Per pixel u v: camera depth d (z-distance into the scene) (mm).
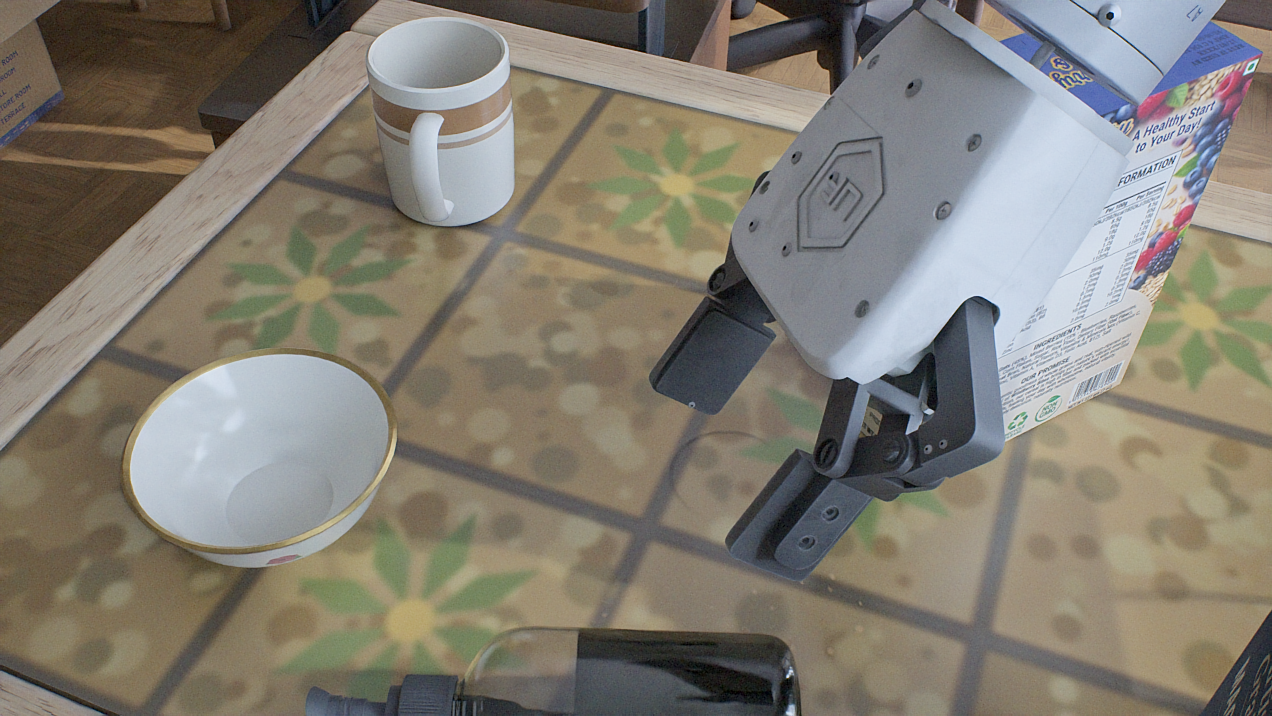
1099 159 327
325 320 662
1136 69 331
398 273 690
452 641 522
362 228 718
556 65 845
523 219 726
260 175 751
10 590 536
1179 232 558
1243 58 490
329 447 579
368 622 528
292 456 582
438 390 626
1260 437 613
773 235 388
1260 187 1854
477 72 720
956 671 516
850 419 346
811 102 818
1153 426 617
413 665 514
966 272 330
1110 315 576
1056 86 324
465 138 672
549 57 852
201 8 2180
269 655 516
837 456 344
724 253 707
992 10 2221
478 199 707
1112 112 463
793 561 365
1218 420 620
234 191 739
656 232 720
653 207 736
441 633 525
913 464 331
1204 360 651
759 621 532
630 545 559
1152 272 570
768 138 789
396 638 523
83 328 653
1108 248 532
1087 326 571
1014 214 325
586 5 990
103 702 499
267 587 540
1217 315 676
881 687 510
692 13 1350
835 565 553
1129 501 582
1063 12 324
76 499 573
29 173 1829
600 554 556
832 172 375
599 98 819
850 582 547
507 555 554
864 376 341
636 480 587
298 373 578
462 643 522
